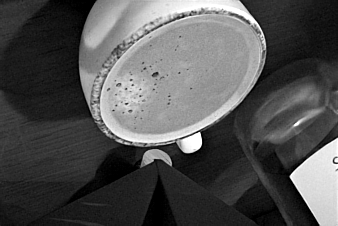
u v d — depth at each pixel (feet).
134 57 0.501
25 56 0.629
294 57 0.870
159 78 0.539
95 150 0.840
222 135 0.966
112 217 0.235
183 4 0.481
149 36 0.485
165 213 0.274
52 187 0.870
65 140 0.788
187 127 0.631
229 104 0.627
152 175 0.309
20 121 0.714
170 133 0.625
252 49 0.565
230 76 0.587
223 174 1.090
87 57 0.519
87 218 0.229
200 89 0.583
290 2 0.756
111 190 0.272
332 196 0.724
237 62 0.573
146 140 0.612
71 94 0.716
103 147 0.842
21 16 0.581
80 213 0.234
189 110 0.605
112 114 0.553
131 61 0.503
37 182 0.842
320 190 0.740
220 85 0.593
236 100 0.624
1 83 0.646
